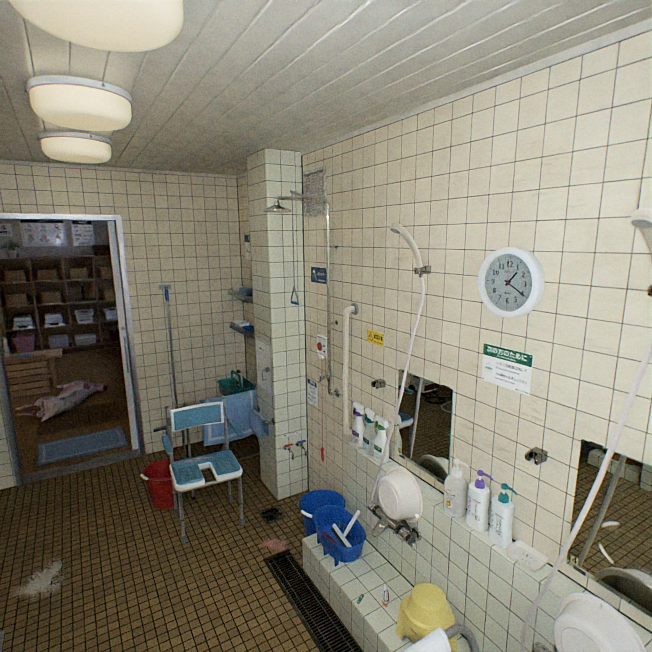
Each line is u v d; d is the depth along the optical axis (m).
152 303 3.596
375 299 2.248
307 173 2.671
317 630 2.090
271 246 2.745
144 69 1.399
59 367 6.414
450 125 1.699
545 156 1.385
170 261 3.612
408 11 1.054
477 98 1.578
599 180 1.254
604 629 1.224
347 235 2.404
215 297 3.861
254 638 2.037
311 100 1.727
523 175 1.457
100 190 3.265
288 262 2.824
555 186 1.368
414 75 1.470
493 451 1.698
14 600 2.263
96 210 3.275
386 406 2.271
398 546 2.150
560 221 1.366
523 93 1.424
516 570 1.544
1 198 2.974
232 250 3.866
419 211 1.899
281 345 2.904
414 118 1.862
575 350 1.372
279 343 2.893
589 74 1.245
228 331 3.978
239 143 2.493
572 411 1.403
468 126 1.626
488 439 1.713
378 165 2.105
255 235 2.905
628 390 1.251
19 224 6.886
